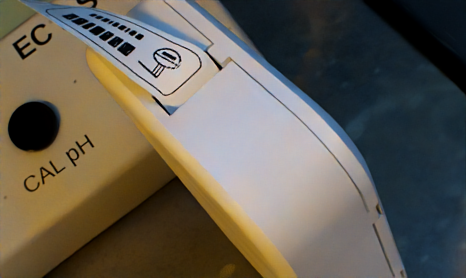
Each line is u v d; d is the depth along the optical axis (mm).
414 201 273
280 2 337
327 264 162
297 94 151
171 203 305
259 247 149
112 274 299
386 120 292
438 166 277
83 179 282
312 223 149
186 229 298
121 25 167
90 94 288
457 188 270
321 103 305
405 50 304
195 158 151
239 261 284
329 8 326
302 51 320
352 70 308
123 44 162
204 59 161
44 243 287
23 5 298
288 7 334
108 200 290
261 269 223
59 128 287
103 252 305
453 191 270
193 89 162
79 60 292
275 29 330
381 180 281
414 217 270
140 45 163
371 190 154
